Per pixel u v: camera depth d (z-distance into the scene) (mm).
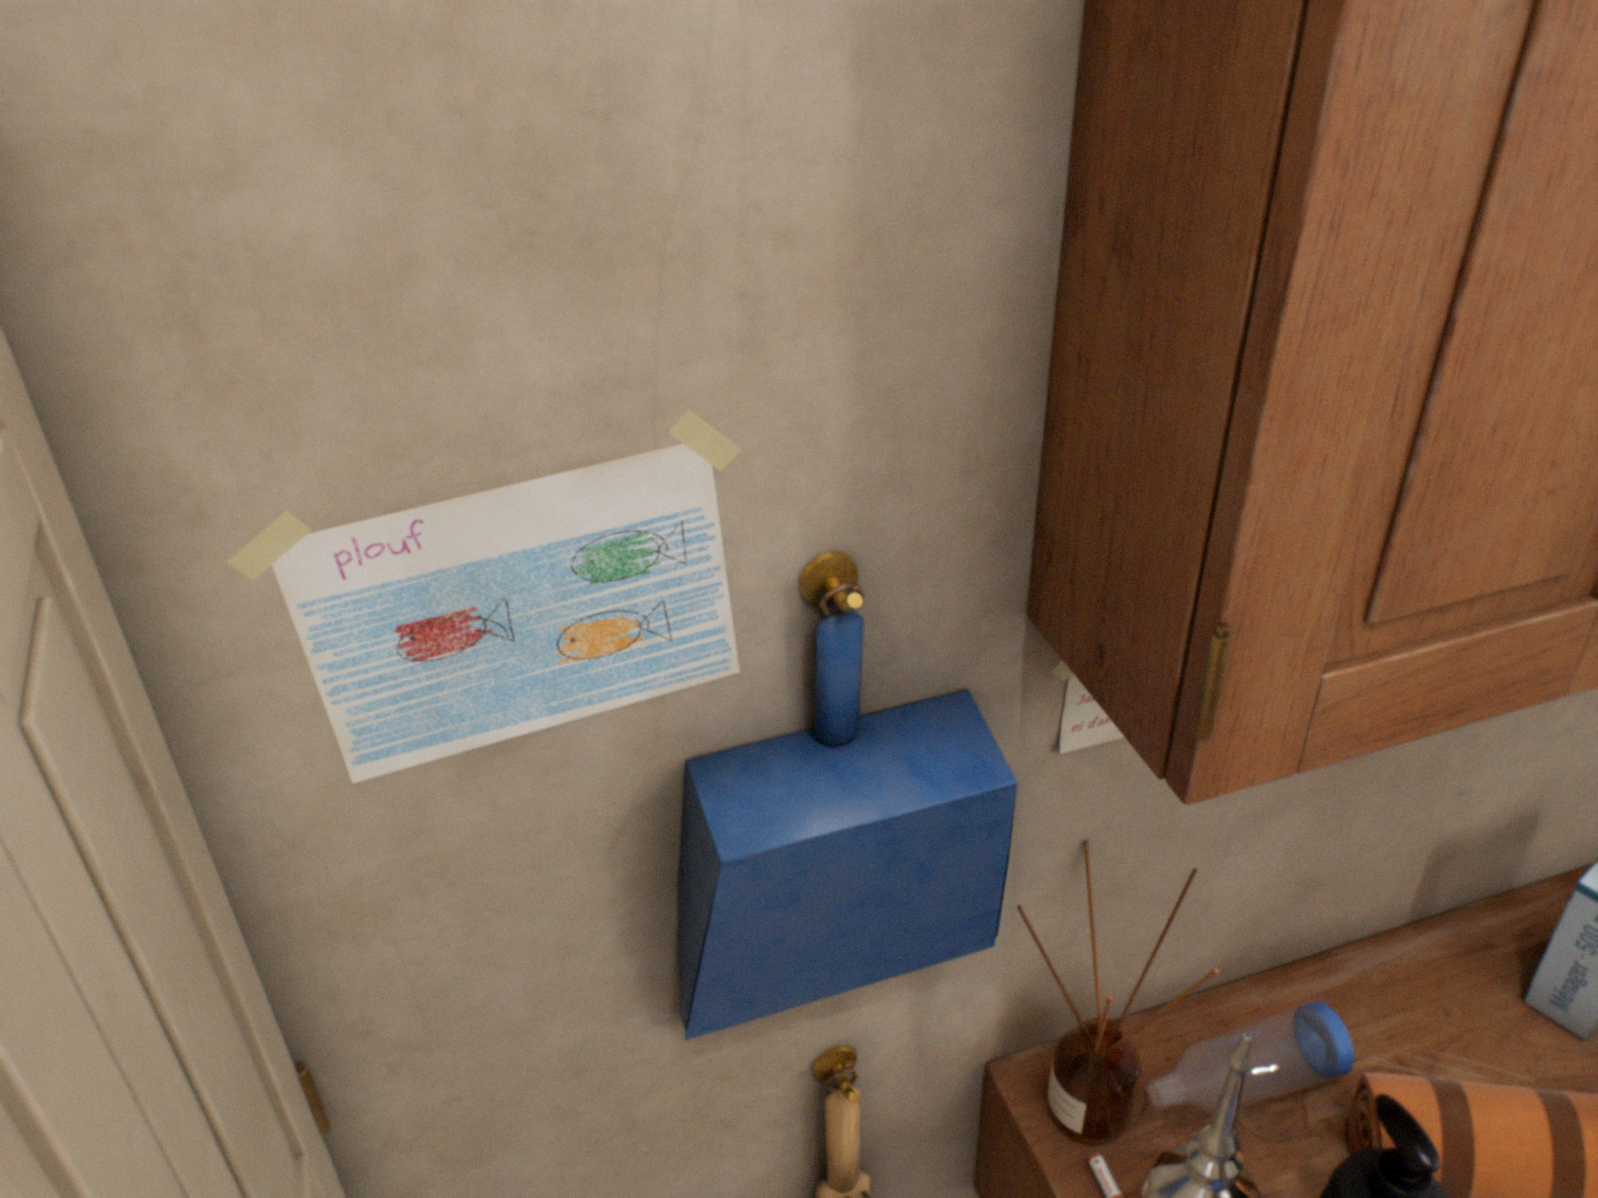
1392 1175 839
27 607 504
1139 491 658
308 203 552
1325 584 626
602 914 838
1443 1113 941
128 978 500
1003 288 683
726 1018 895
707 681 758
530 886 805
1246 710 658
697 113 584
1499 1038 1077
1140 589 678
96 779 527
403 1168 911
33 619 508
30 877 418
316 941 774
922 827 791
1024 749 882
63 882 449
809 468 705
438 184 565
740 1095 990
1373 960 1140
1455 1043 1075
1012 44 613
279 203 548
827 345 668
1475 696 715
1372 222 518
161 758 636
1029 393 724
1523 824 1143
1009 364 710
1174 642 658
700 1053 947
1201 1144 863
